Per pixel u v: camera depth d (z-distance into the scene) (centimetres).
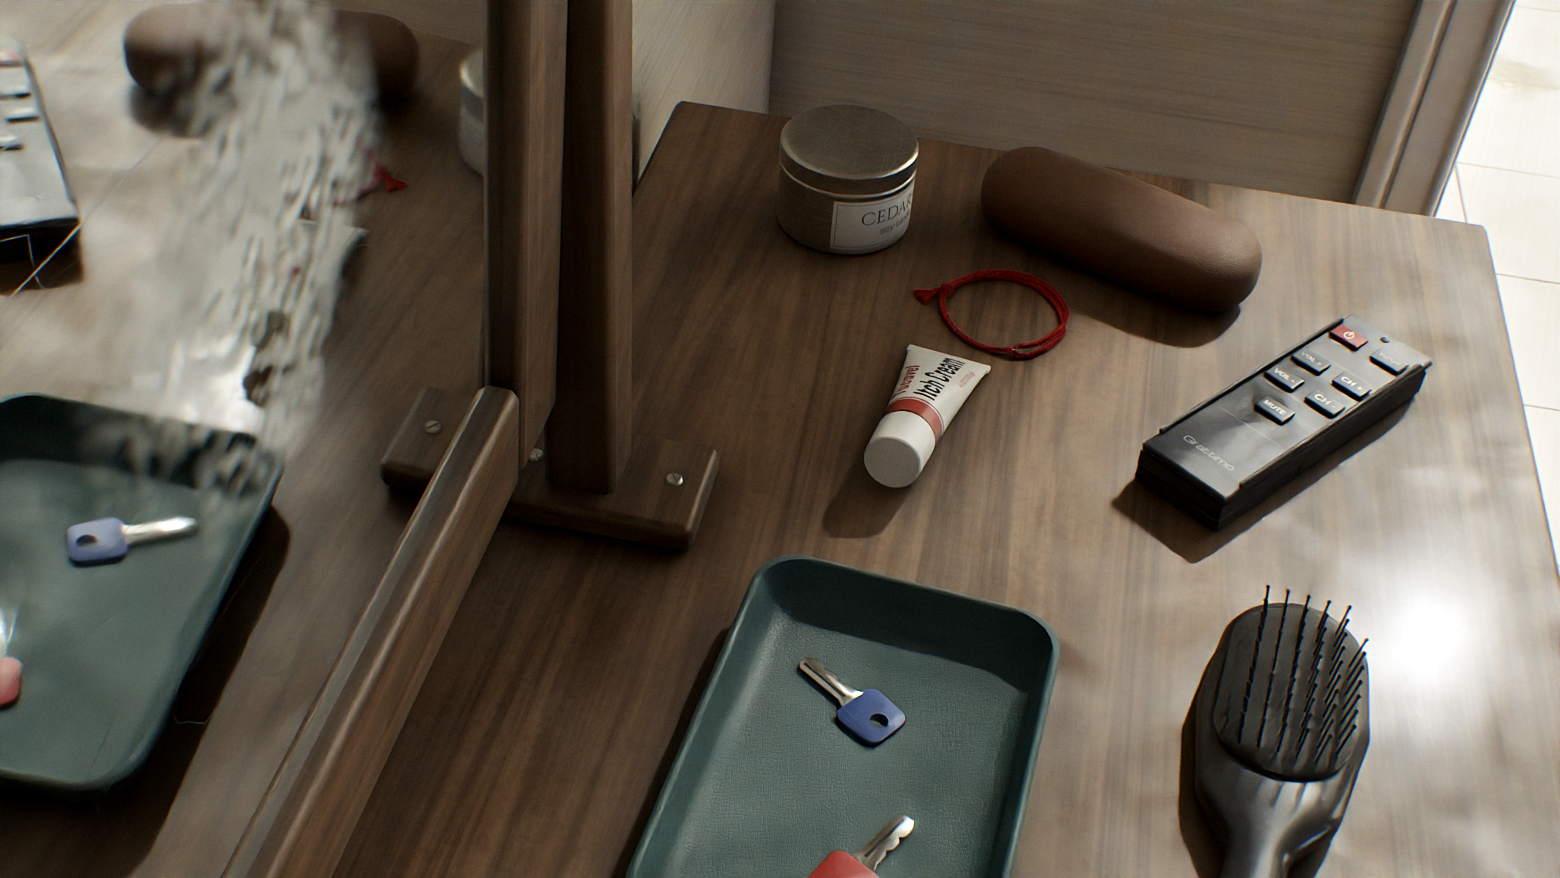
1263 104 145.6
